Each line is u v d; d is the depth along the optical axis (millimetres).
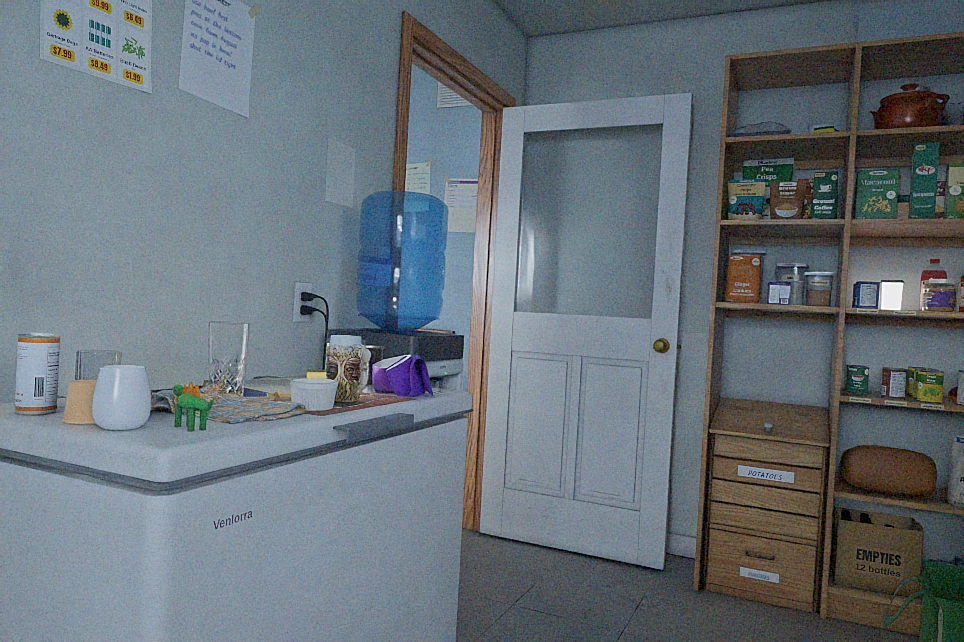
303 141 1966
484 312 3263
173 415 1143
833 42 2861
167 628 909
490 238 3267
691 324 3090
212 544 970
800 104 2911
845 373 2831
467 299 3560
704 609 2525
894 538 2452
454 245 3595
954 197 2379
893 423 2758
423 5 2515
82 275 1388
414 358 1578
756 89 2972
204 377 1688
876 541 2474
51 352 1090
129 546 907
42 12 1287
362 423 1248
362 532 1309
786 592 2583
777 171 2863
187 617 937
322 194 2056
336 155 2105
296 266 1969
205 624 967
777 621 2456
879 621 2450
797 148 2691
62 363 1361
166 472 890
